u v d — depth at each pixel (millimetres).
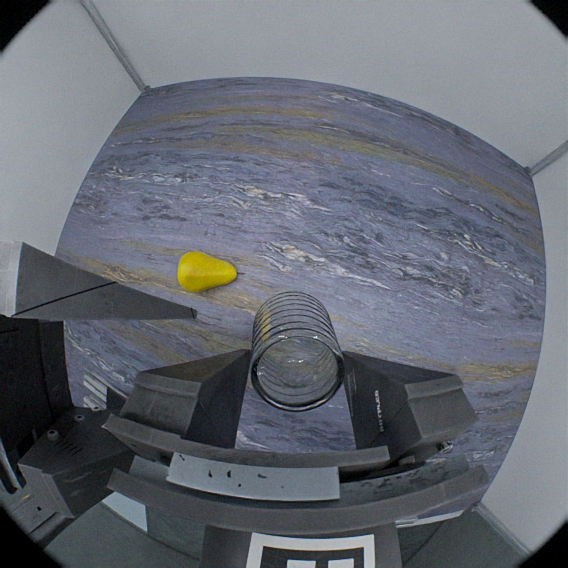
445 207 357
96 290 61
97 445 52
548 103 148
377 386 80
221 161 393
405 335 327
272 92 424
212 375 70
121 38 242
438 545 654
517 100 210
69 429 53
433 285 336
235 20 259
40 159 255
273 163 385
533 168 340
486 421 283
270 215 368
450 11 118
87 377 307
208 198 380
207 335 342
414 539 829
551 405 200
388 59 300
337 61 349
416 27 192
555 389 207
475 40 149
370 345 328
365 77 373
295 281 349
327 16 232
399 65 305
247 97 425
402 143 384
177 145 410
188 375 65
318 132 394
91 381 306
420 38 214
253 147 394
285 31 288
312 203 368
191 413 51
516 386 288
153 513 981
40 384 51
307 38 300
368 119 397
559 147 214
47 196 319
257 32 295
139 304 80
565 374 193
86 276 58
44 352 59
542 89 133
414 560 689
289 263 354
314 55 346
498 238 342
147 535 900
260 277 352
